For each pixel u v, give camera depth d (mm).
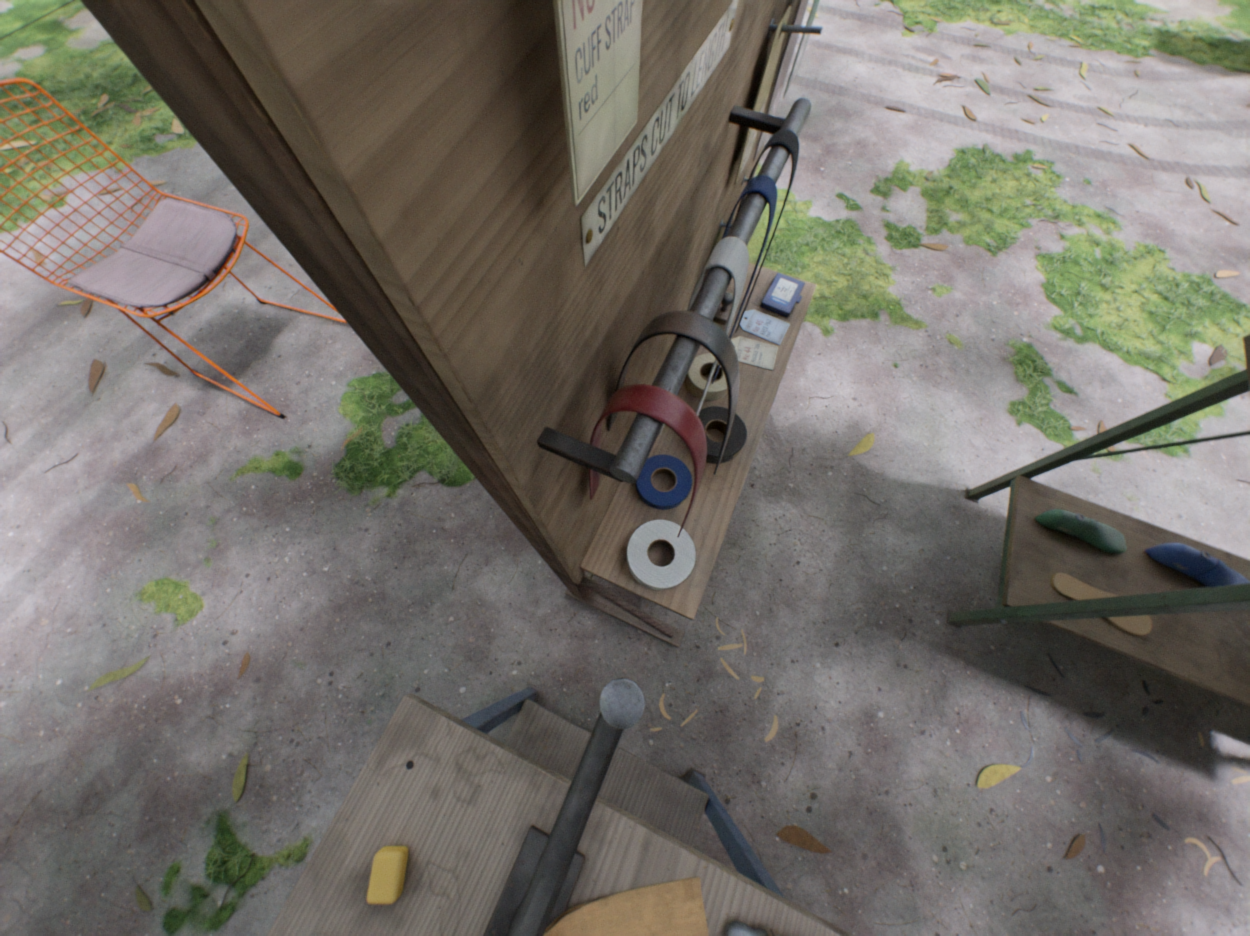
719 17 340
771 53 513
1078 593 1171
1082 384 1704
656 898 466
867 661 1314
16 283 1859
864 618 1362
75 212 2027
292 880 1107
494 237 188
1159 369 1734
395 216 137
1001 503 1511
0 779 1184
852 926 1081
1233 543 1463
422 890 469
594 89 170
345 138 114
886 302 1856
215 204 2055
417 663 1303
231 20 89
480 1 135
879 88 2459
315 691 1272
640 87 261
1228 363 1748
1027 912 1094
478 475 377
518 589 1388
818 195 2111
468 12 133
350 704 1260
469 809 497
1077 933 1080
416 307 163
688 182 449
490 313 208
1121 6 2843
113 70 2470
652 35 249
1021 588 1184
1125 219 2064
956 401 1669
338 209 129
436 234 156
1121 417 1648
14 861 1117
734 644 1328
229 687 1275
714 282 368
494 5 141
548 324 272
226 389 1645
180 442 1577
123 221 2007
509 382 254
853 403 1662
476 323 201
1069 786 1197
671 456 863
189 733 1229
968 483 1539
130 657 1303
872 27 2709
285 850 1130
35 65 2494
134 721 1239
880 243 1990
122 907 1084
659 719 1251
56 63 2501
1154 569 1206
